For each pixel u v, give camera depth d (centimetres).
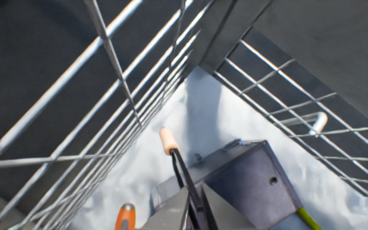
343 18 17.6
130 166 33.4
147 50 16.2
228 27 27.0
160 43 123.0
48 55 114.8
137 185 33.1
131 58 119.9
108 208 32.2
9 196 103.8
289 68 130.5
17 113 109.2
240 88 125.1
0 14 114.7
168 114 35.2
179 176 20.0
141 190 33.1
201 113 35.8
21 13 116.1
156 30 123.8
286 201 24.3
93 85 115.5
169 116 35.1
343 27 18.1
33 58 113.7
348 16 17.2
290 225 35.1
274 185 24.2
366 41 17.9
